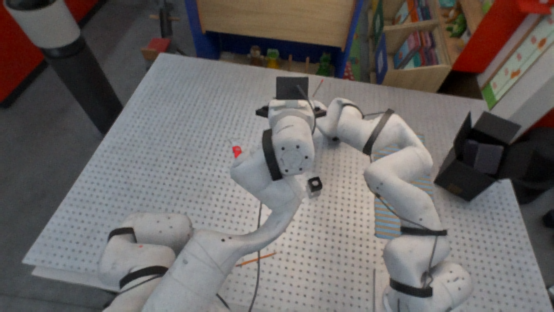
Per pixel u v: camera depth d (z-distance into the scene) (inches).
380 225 43.04
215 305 18.57
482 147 41.54
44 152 84.71
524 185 75.08
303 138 18.52
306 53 80.45
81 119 91.95
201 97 56.25
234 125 52.70
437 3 95.38
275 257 40.10
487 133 45.00
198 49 66.09
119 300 21.42
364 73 109.00
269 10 60.72
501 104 69.13
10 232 71.74
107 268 24.47
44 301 63.78
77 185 45.00
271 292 37.63
